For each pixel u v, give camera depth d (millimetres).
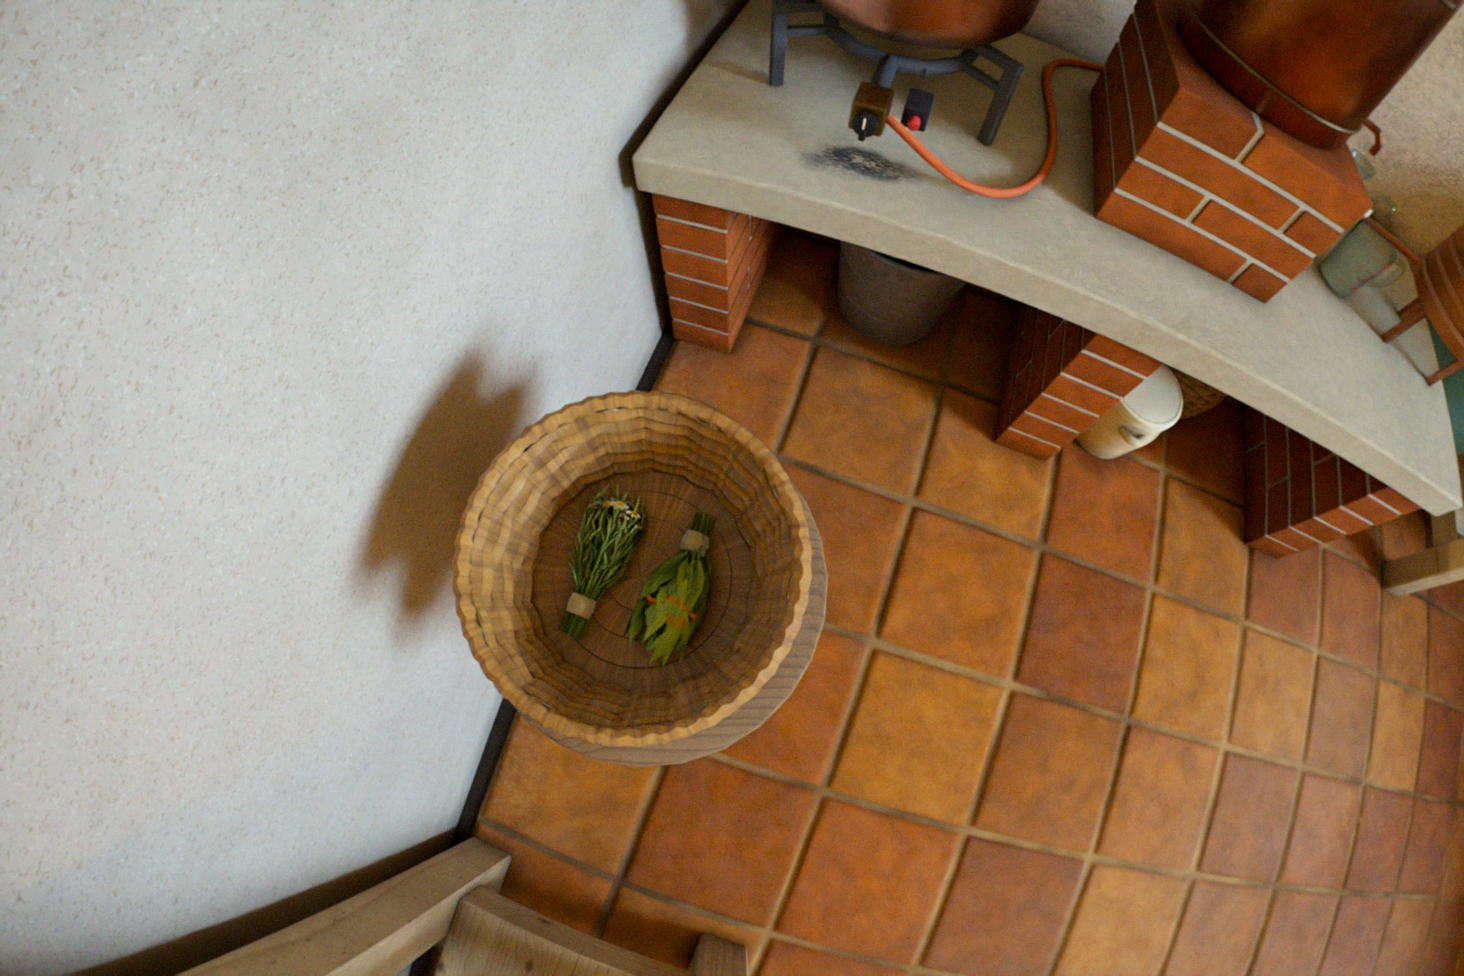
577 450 491
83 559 213
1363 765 816
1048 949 766
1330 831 781
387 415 458
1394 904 703
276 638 389
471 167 438
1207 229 569
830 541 982
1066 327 799
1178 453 1032
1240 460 1028
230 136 224
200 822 322
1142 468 1021
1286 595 938
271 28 212
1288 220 494
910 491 1011
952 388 1071
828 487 1010
